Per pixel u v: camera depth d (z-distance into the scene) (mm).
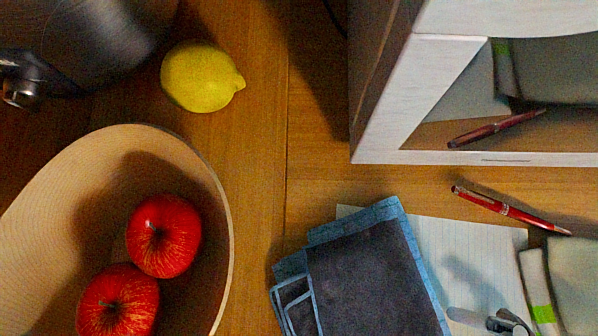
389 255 332
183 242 292
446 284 358
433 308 323
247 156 396
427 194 383
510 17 149
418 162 366
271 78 421
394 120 261
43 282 316
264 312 354
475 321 287
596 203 377
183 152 318
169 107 413
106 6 311
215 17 443
